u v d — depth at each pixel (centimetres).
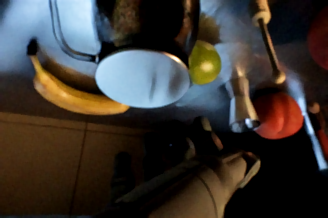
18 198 52.2
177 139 21.8
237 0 28.4
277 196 71.1
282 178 74.6
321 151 45.7
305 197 73.9
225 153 14.7
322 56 27.7
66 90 39.8
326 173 51.9
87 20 30.6
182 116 51.6
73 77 40.1
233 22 31.0
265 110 40.8
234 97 39.5
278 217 68.0
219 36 32.9
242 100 38.4
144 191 8.8
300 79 41.2
